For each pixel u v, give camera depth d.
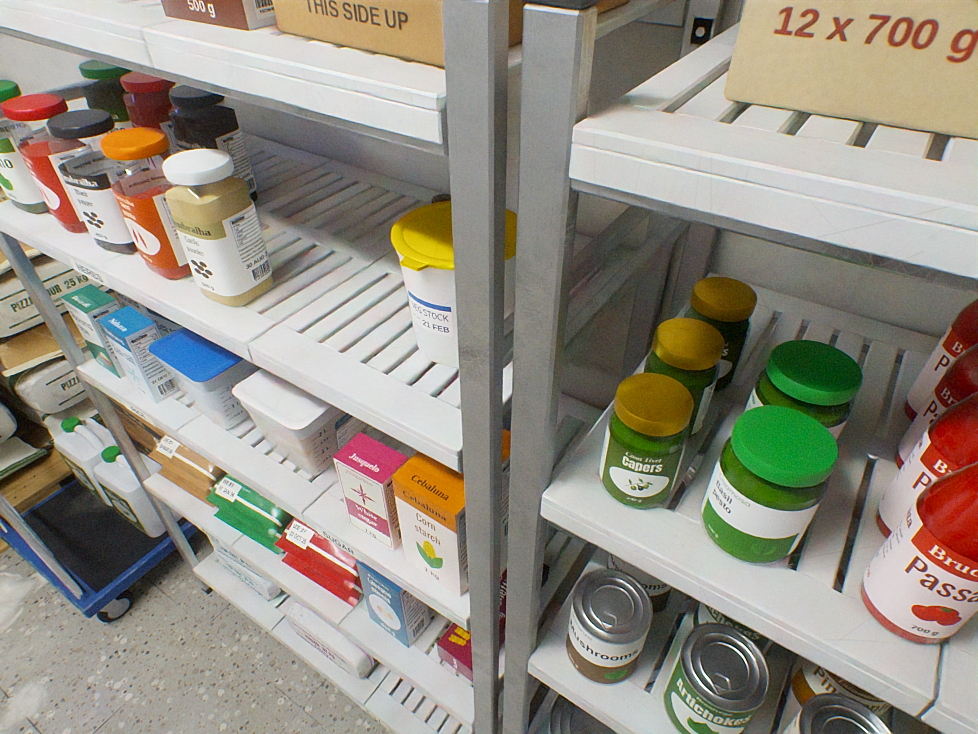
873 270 0.814
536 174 0.416
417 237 0.694
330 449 1.080
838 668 0.508
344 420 1.067
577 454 0.651
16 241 1.149
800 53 0.372
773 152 0.342
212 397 1.154
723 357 0.681
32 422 2.315
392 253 0.973
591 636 0.756
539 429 0.563
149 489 1.568
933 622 0.472
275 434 1.055
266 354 0.784
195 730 1.647
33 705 1.701
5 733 1.651
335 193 1.148
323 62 0.483
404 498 0.846
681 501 0.605
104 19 0.590
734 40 0.529
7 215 1.067
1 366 2.091
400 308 0.867
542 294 0.471
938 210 0.297
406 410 0.702
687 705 0.734
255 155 1.285
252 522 1.375
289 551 1.318
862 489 1.003
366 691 1.563
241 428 1.181
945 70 0.341
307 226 1.040
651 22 0.771
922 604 0.467
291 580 1.356
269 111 1.312
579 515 0.594
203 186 0.798
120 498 1.804
